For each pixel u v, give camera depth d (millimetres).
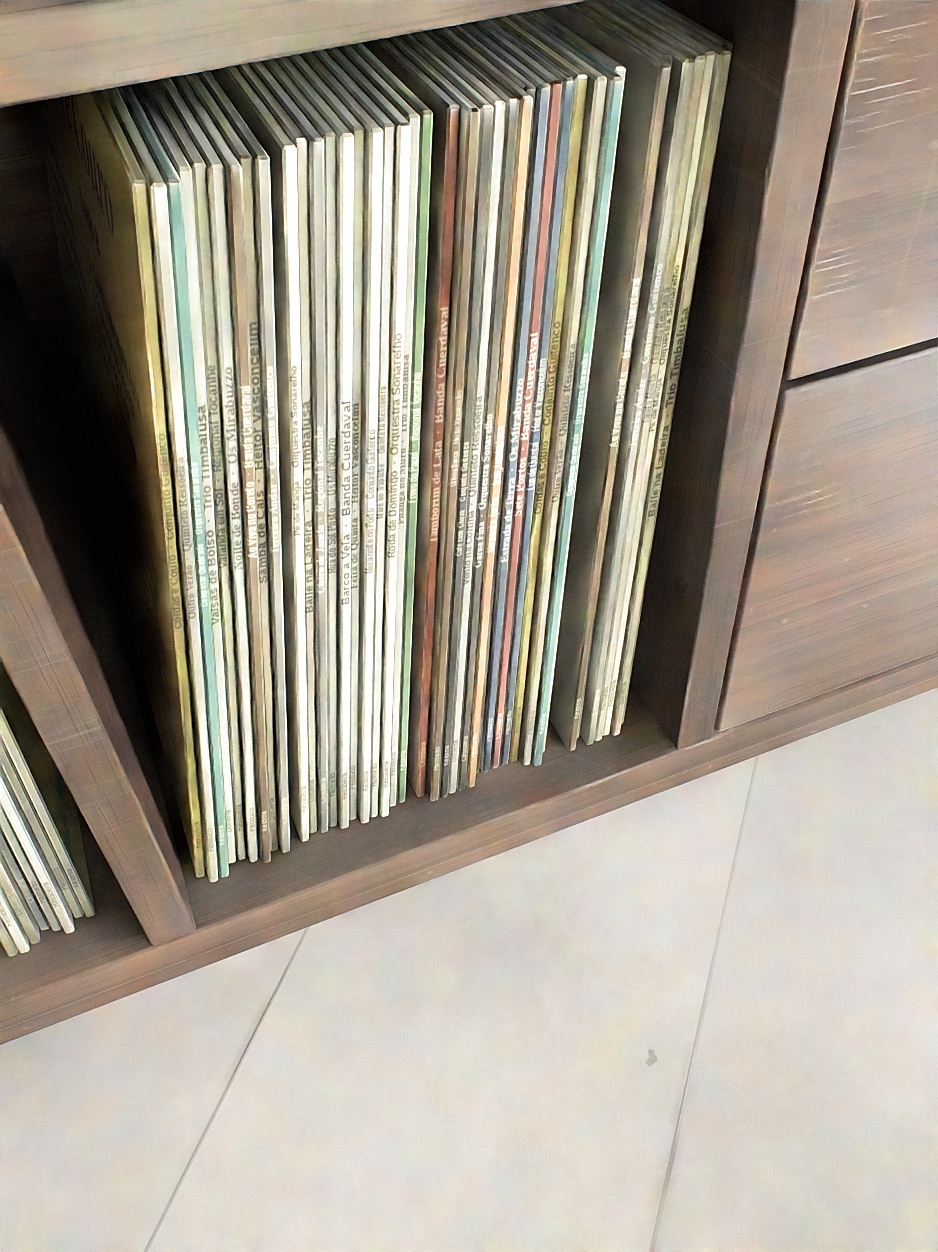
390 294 331
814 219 346
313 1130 511
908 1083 515
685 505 442
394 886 590
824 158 333
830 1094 513
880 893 584
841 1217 477
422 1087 523
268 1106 520
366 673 440
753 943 567
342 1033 543
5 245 672
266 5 248
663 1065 525
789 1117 506
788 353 382
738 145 335
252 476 351
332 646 428
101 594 549
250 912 481
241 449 344
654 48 322
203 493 356
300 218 308
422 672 459
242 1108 520
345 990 559
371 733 470
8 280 624
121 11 238
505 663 477
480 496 397
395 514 388
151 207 286
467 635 449
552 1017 544
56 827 437
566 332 366
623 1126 507
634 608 477
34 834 440
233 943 566
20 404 450
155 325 310
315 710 454
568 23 354
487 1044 536
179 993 562
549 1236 476
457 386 360
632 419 401
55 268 692
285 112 308
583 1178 492
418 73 320
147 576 450
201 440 343
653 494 432
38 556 344
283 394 349
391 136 299
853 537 467
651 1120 508
